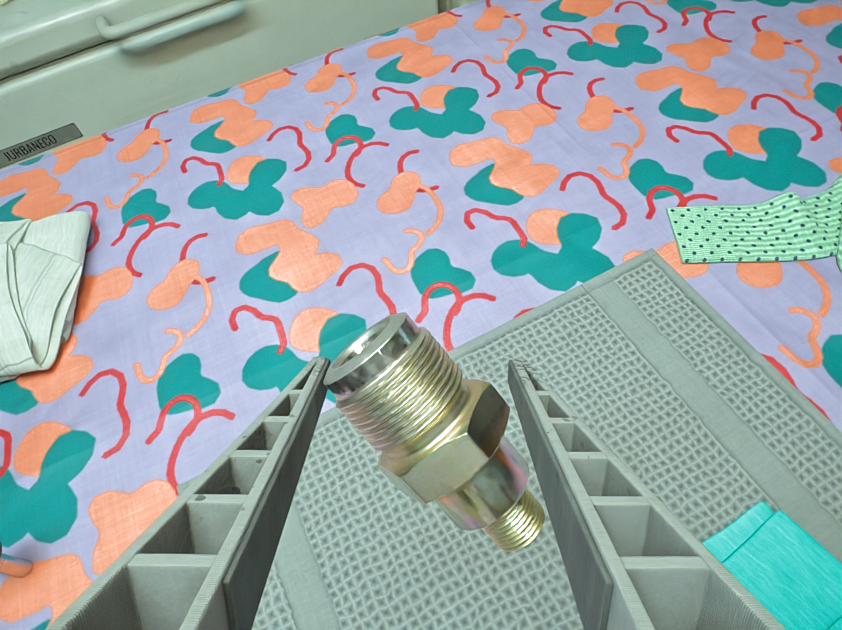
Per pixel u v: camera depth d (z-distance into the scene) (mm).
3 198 639
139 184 627
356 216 563
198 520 94
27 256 523
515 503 150
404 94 669
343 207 572
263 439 123
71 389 481
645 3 729
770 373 421
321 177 601
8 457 451
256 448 119
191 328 505
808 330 441
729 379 422
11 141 864
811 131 565
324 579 372
